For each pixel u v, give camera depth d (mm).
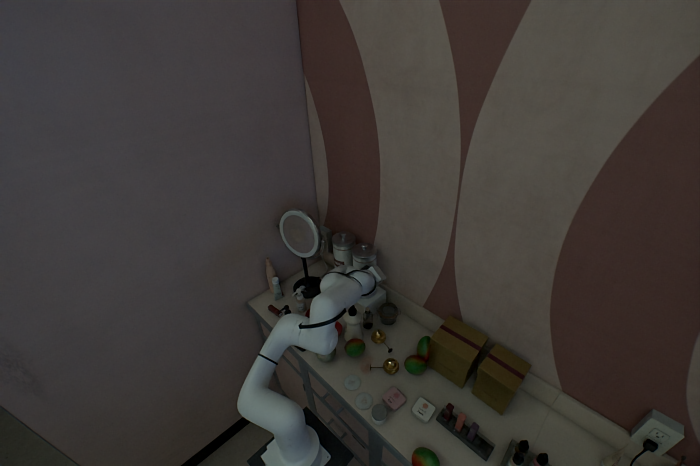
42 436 908
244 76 986
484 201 844
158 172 905
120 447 1129
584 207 673
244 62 968
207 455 1505
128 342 1017
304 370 1216
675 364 661
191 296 1136
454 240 972
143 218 919
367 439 1046
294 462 756
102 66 720
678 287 604
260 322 1400
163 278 1033
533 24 599
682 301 607
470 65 719
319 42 1022
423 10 740
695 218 543
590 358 805
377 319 1265
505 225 829
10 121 637
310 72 1113
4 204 677
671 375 676
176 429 1304
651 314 659
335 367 1075
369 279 970
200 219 1056
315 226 1185
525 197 759
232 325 1333
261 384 735
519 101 678
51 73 658
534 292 848
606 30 525
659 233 592
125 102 782
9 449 1480
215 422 1469
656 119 528
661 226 586
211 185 1042
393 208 1105
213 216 1088
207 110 942
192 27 828
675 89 494
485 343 999
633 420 785
